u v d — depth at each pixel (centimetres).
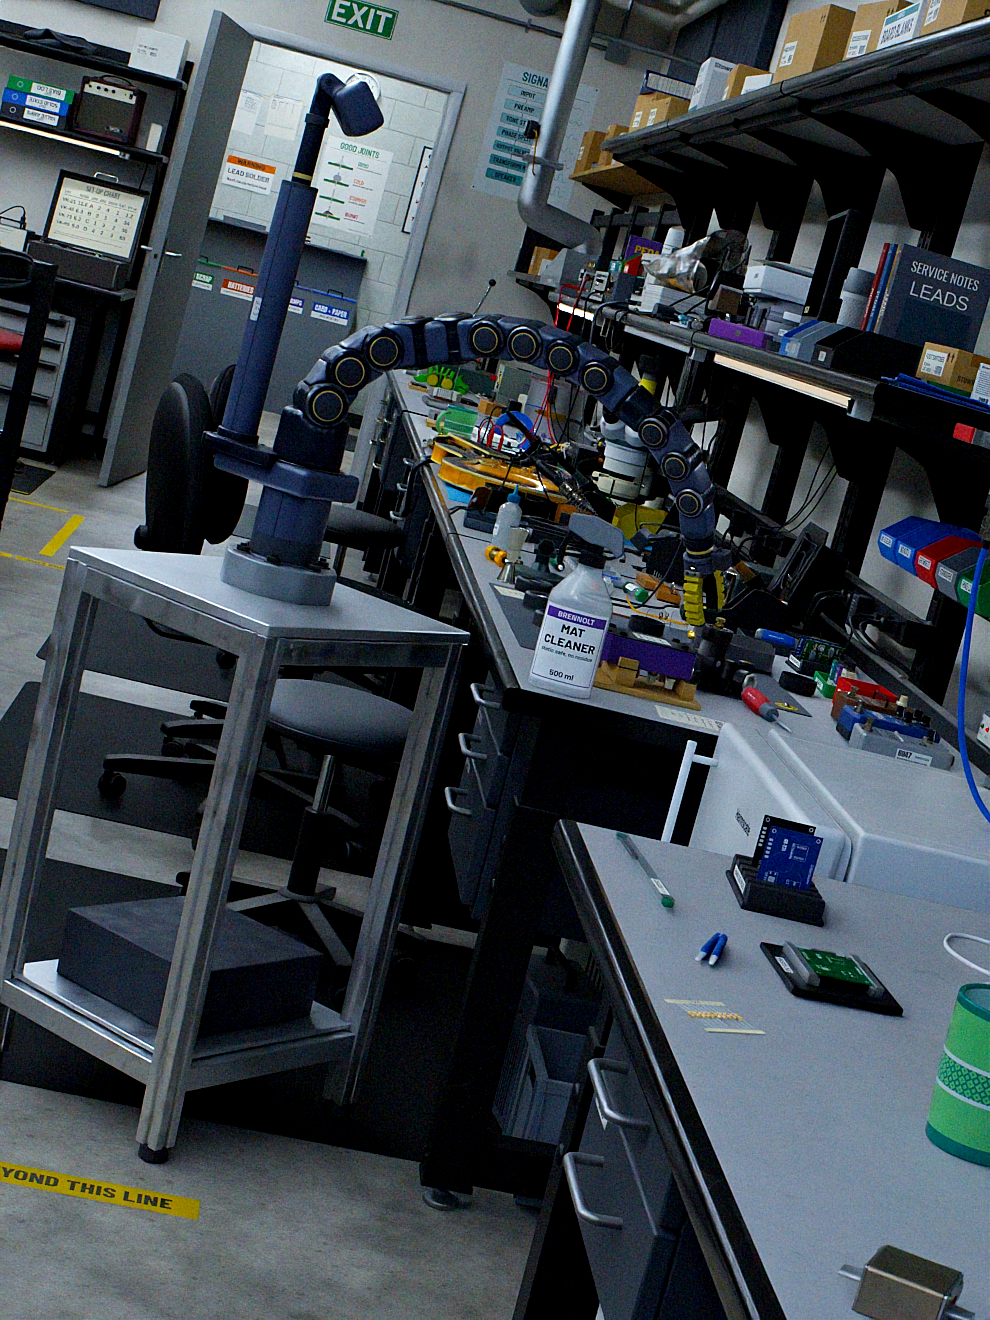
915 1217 142.7
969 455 294.4
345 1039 329.2
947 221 432.1
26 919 309.1
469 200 1010.9
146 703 560.6
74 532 784.1
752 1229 132.8
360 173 1498.0
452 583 879.1
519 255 994.1
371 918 328.8
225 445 303.2
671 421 308.4
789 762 274.1
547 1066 342.6
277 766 535.8
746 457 622.9
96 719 527.9
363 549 623.2
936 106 354.3
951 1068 156.3
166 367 982.6
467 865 326.4
